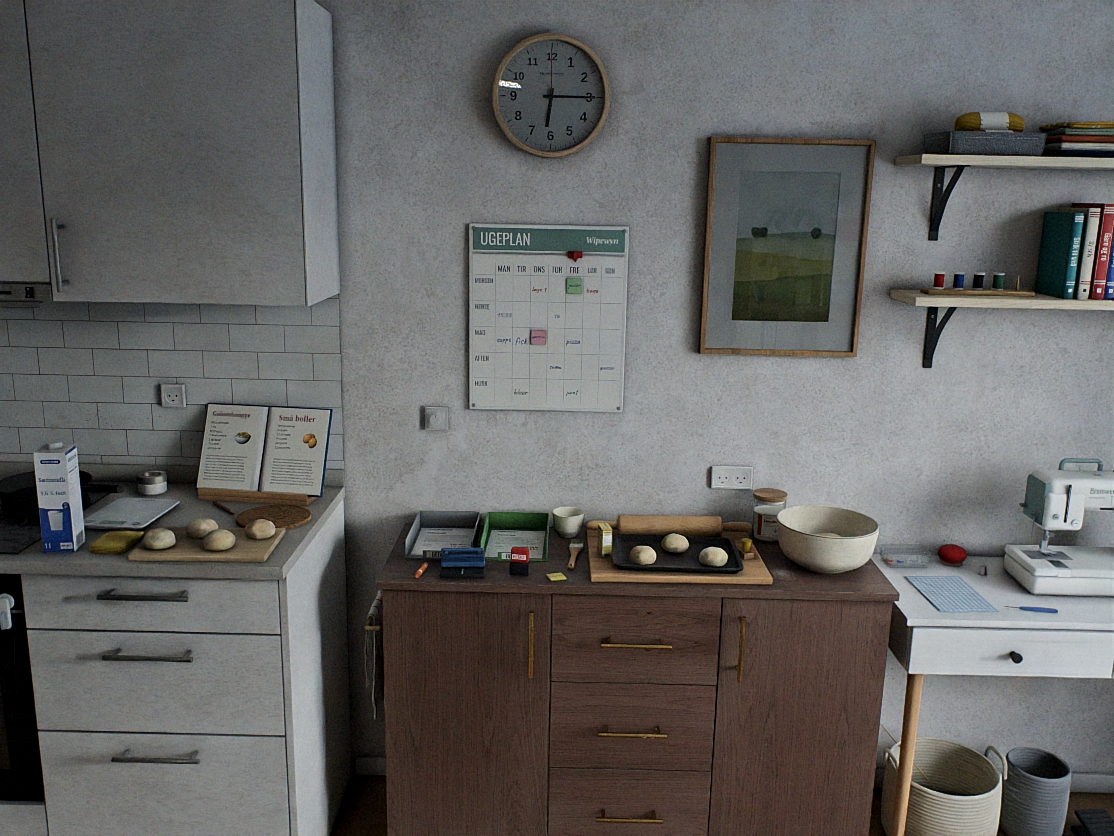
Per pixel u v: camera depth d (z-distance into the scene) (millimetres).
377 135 2526
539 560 2474
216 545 2177
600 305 2606
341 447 2707
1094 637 2323
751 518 2747
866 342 2633
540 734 2432
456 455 2715
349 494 2744
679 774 2453
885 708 2873
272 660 2227
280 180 2232
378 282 2611
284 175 2230
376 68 2490
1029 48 2462
